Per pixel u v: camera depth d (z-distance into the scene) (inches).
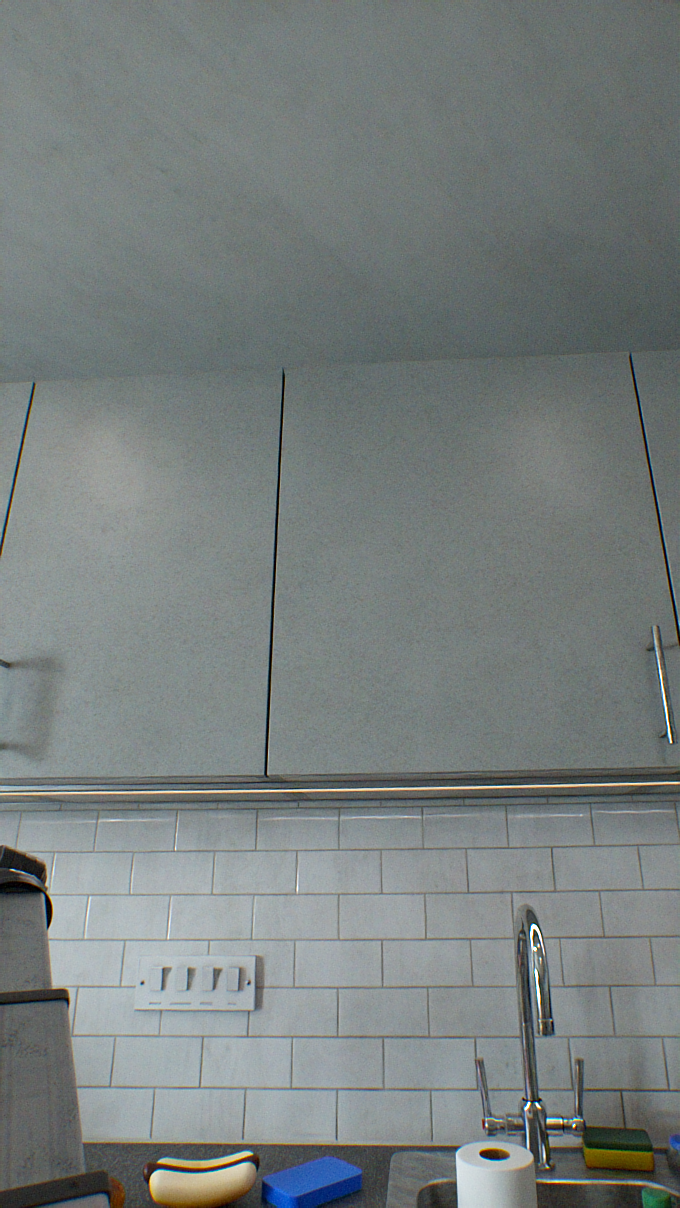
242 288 53.75
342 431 46.78
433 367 48.18
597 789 47.11
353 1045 45.30
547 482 44.51
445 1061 44.67
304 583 43.06
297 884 48.99
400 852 49.34
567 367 47.54
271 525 44.60
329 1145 43.21
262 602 42.78
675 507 43.37
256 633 42.10
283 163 44.24
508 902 47.76
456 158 44.03
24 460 47.55
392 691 40.36
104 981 47.51
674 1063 43.88
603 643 40.60
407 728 39.56
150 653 42.06
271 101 40.65
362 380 48.15
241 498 45.43
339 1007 46.12
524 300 55.14
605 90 40.25
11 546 45.24
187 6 36.21
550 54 38.46
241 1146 43.19
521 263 51.75
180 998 46.55
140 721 40.62
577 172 44.97
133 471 46.68
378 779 40.94
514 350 60.46
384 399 47.48
